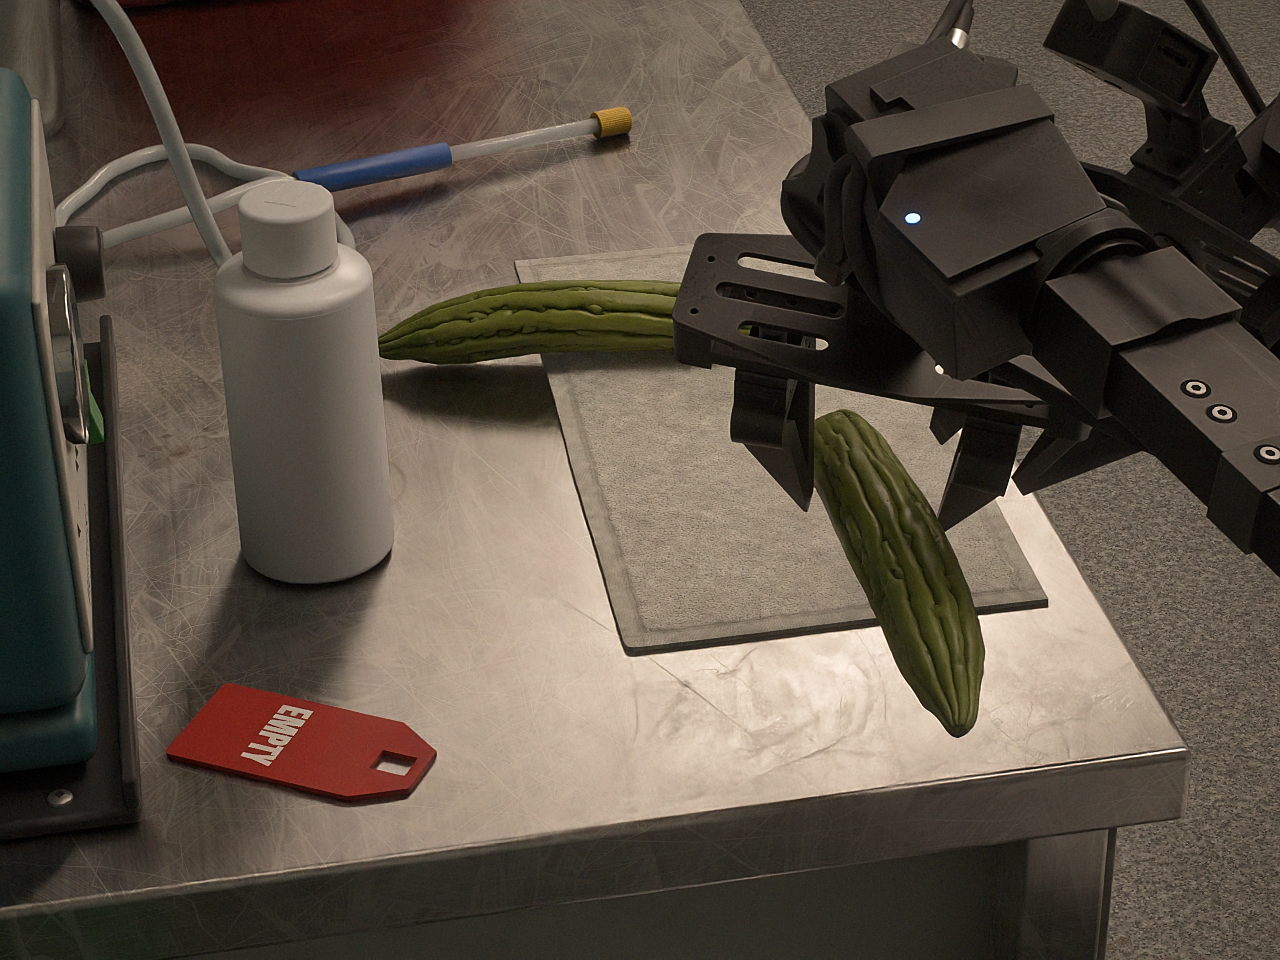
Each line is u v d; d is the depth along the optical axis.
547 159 1.535
